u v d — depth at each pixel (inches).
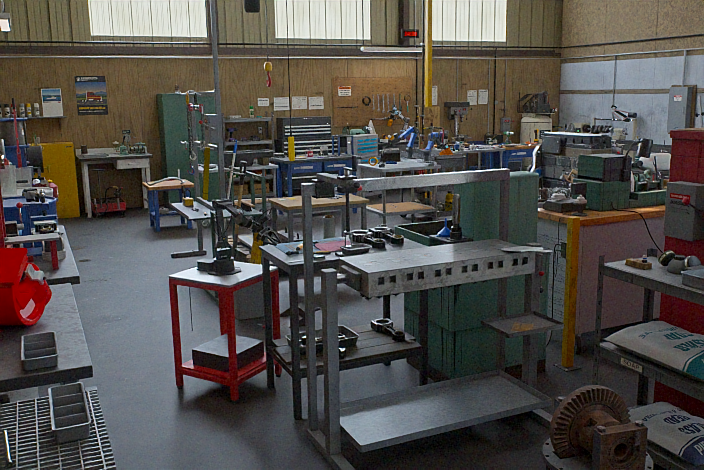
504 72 553.86
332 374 132.95
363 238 167.57
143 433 150.39
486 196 161.86
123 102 440.01
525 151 464.74
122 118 441.36
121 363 190.04
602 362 184.59
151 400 166.61
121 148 429.48
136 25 442.94
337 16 497.08
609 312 192.13
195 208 287.91
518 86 561.62
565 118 576.49
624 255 190.86
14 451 71.95
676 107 470.63
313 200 254.00
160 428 152.51
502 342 162.73
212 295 247.56
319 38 494.51
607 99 533.11
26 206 164.77
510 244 147.04
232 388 163.44
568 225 174.96
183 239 351.90
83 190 435.77
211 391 171.06
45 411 81.16
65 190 417.13
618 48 517.95
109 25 436.43
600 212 191.77
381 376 178.19
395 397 151.52
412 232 174.69
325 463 136.88
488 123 554.08
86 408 77.38
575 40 557.01
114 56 433.32
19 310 108.74
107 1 433.66
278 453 141.01
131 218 415.08
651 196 199.95
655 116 494.07
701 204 134.78
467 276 135.44
